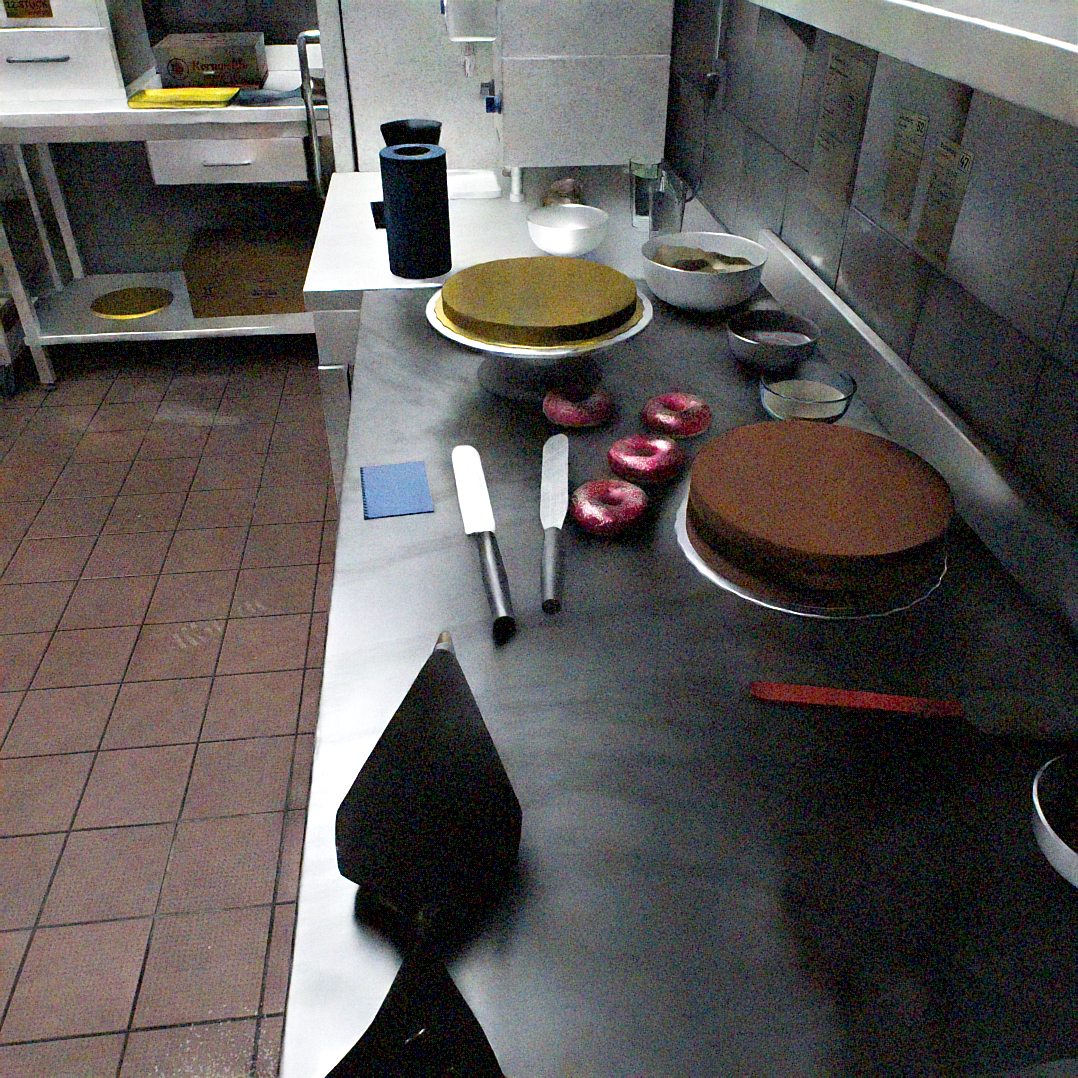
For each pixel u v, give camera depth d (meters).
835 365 1.344
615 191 2.097
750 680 0.831
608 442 1.177
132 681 2.117
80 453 2.942
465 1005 0.562
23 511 2.676
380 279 1.645
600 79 1.903
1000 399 0.995
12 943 1.599
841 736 0.778
